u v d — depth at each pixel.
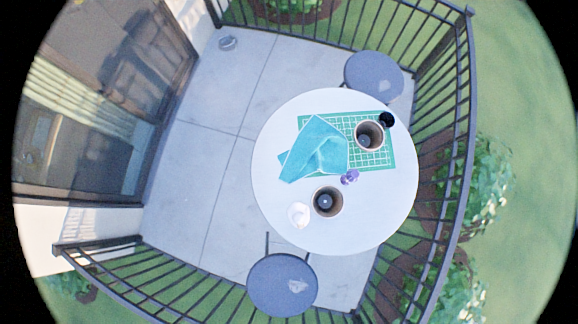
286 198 0.950
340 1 2.195
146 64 1.493
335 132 0.975
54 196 0.944
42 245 0.805
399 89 1.314
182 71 2.012
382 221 0.935
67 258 0.925
